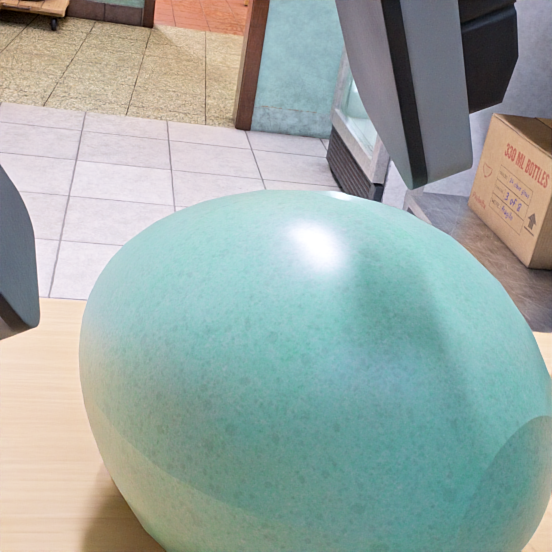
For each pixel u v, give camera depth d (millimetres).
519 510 98
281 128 3272
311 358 93
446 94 80
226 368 96
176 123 3184
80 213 2307
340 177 2774
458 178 2426
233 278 101
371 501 91
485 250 2012
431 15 73
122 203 2417
